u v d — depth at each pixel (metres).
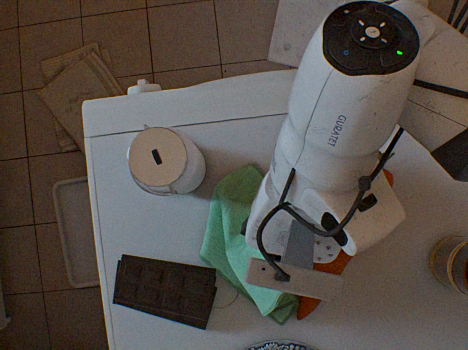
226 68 1.677
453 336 0.809
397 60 0.377
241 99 0.820
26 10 1.683
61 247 1.661
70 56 1.666
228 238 0.793
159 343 0.809
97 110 0.820
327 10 1.668
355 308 0.810
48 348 1.651
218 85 0.829
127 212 0.815
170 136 0.555
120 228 0.814
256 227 0.578
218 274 0.807
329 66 0.387
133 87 0.871
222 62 1.677
